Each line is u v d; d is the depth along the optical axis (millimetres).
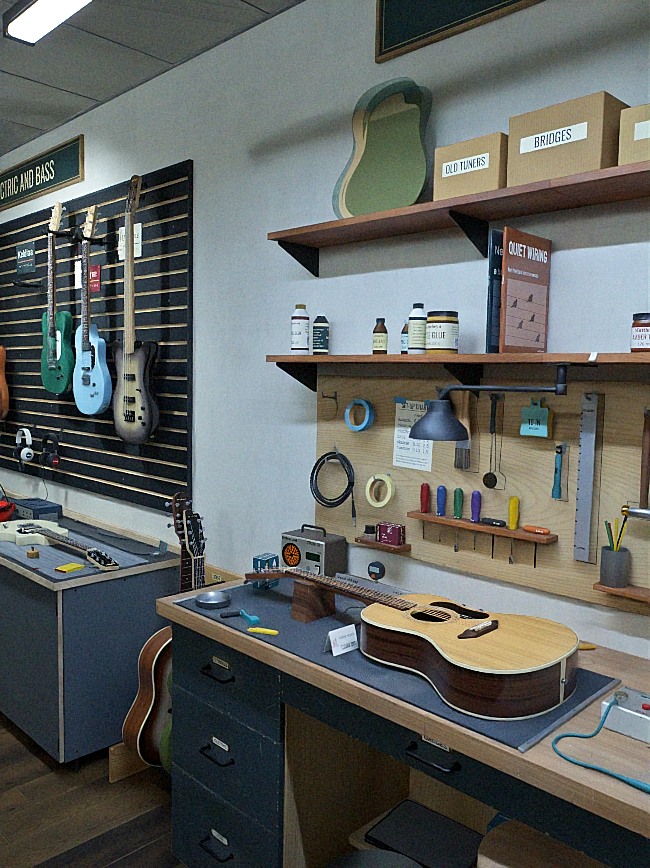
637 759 1285
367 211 2141
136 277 3322
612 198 1721
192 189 2981
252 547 2817
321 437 2493
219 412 2928
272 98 2615
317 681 1654
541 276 1846
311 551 2359
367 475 2350
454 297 2098
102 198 3482
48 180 3895
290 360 2287
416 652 1595
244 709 1920
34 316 4089
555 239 1869
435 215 1939
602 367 1797
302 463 2591
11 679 3064
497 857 1407
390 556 2317
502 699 1399
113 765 2763
